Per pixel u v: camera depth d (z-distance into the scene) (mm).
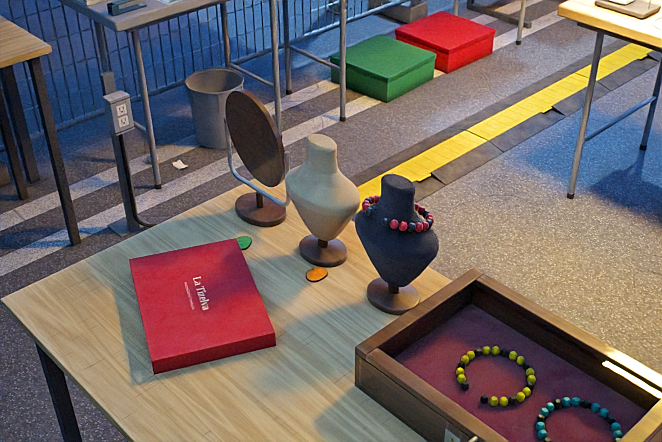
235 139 1765
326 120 3713
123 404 1364
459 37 4131
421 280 1618
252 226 1768
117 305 1564
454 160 3380
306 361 1441
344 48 3508
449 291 1453
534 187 3259
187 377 1412
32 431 2281
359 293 1588
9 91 3066
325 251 1668
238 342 1439
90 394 1383
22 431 2281
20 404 2361
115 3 2733
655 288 2757
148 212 3136
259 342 1455
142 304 1517
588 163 3402
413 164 3354
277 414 1344
